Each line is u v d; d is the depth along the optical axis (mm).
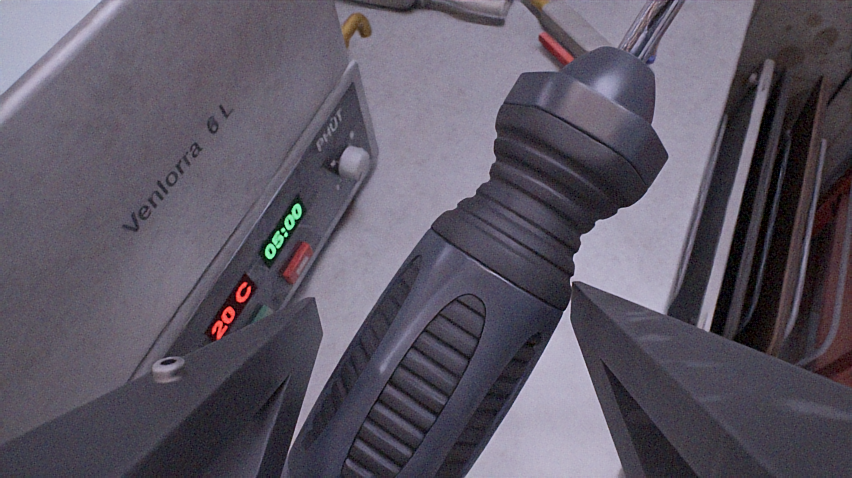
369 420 100
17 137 214
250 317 407
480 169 527
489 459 402
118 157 259
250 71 322
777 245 986
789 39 1091
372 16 642
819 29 1054
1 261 225
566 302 105
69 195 242
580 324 113
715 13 604
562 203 100
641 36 106
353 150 454
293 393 108
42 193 231
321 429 106
